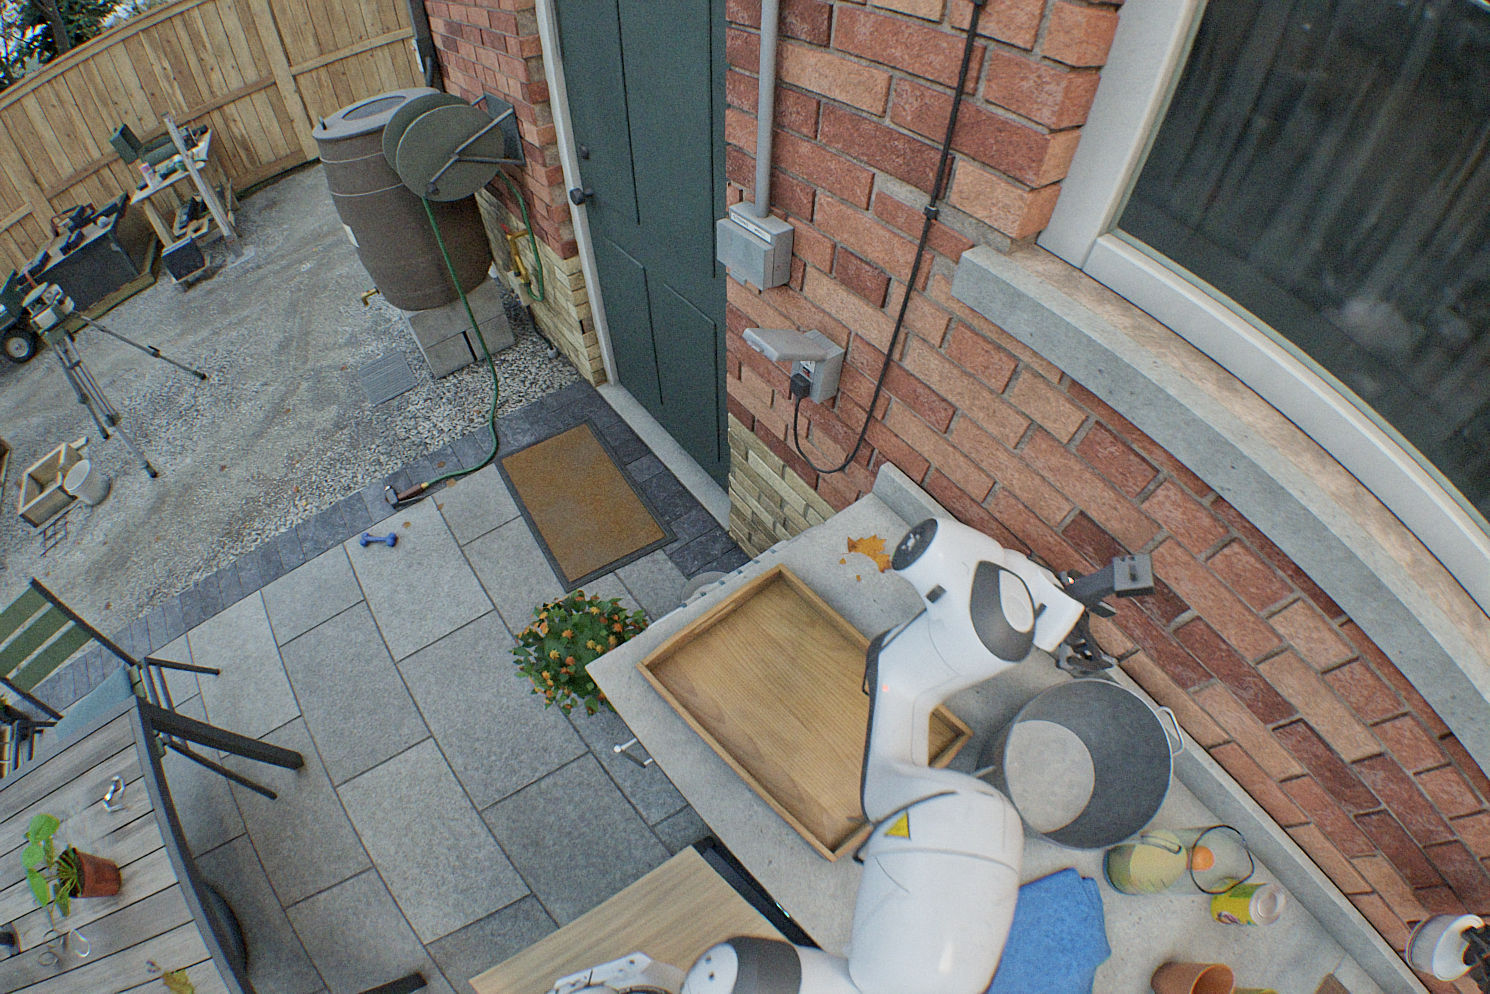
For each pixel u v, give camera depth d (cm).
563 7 120.0
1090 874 71.0
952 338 79.9
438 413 244.8
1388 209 87.8
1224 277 121.5
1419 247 85.4
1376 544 42.1
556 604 159.5
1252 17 87.0
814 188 85.0
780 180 88.8
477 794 154.4
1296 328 111.4
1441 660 35.5
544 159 163.1
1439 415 96.9
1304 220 108.2
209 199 291.6
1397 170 80.8
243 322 288.5
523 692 175.4
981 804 36.1
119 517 204.8
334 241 337.5
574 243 193.2
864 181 75.7
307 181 405.7
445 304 231.6
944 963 26.9
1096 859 72.4
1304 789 58.9
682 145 118.0
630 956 71.2
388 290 216.2
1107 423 66.7
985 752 80.9
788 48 69.9
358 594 192.3
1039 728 85.9
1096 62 45.6
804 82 72.0
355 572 197.9
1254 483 49.7
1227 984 48.6
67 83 225.7
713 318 153.0
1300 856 60.4
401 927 125.7
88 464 205.0
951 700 90.0
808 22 64.5
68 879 57.8
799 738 85.8
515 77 143.9
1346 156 89.9
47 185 265.6
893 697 56.1
